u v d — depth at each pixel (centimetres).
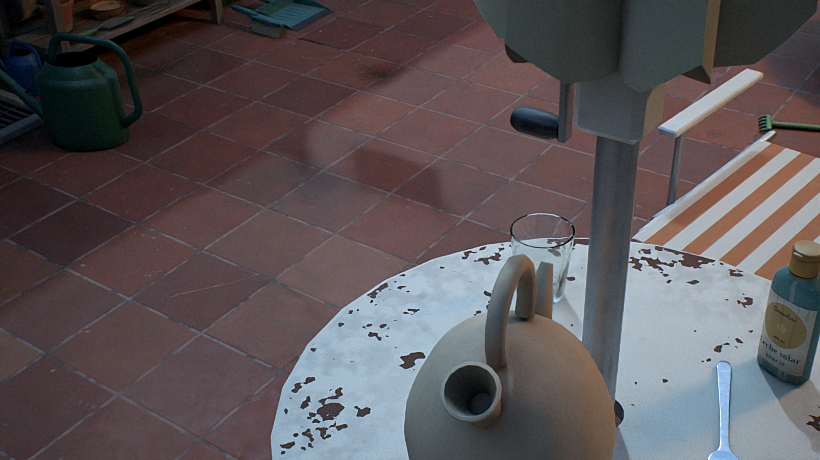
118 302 245.4
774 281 103.8
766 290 121.1
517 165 295.2
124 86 352.9
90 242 268.7
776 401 105.0
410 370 111.3
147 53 377.5
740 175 214.9
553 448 77.1
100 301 246.0
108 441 205.2
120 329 236.4
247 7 415.0
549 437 76.9
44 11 352.2
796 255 99.7
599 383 81.5
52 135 314.1
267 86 348.5
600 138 86.3
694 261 126.8
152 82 354.9
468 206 276.9
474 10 402.4
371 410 106.1
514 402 76.6
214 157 306.3
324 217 274.9
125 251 264.3
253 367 223.0
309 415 105.8
